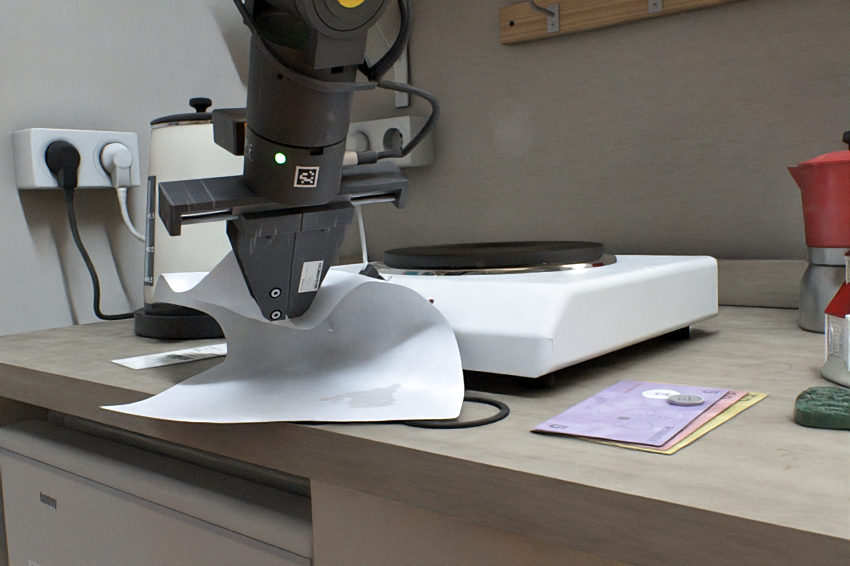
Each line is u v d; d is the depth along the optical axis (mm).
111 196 1027
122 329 893
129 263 1049
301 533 538
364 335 575
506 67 1063
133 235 987
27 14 943
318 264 522
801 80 838
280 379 560
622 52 959
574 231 1022
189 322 796
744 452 382
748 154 878
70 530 747
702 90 903
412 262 638
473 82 1098
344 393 529
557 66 1015
